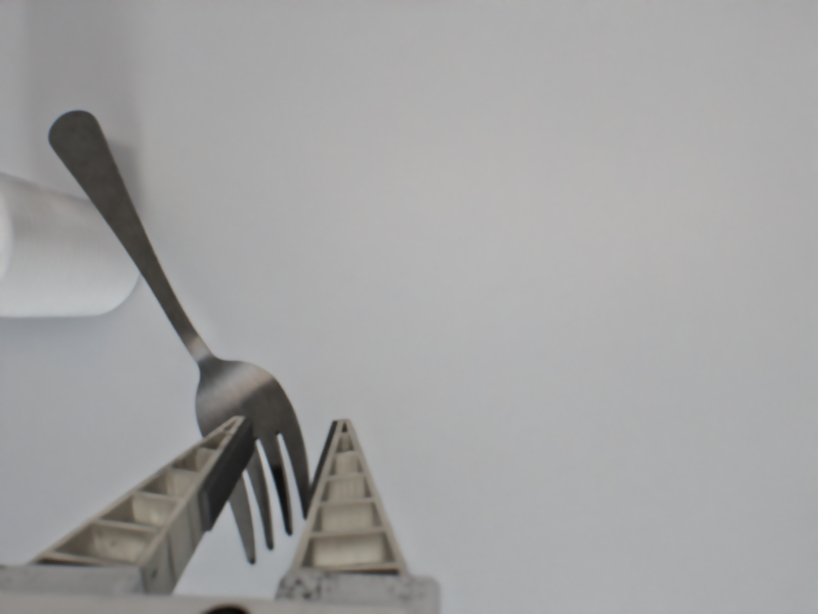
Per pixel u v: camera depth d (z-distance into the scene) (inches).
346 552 4.03
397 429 9.14
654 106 8.79
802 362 8.54
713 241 8.68
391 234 9.18
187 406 9.50
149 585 3.76
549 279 8.92
